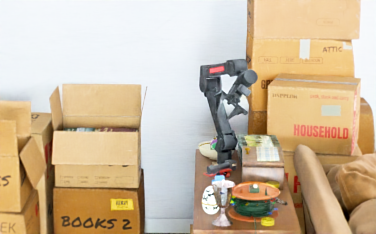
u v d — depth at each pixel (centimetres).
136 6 528.0
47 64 535.6
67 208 505.8
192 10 528.2
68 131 498.1
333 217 326.9
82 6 528.2
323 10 480.3
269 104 455.1
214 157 422.9
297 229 338.1
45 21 530.2
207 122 542.3
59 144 495.3
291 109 453.0
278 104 454.1
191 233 442.7
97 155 493.6
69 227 507.9
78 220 506.8
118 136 497.3
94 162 492.2
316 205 347.6
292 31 482.3
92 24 530.4
